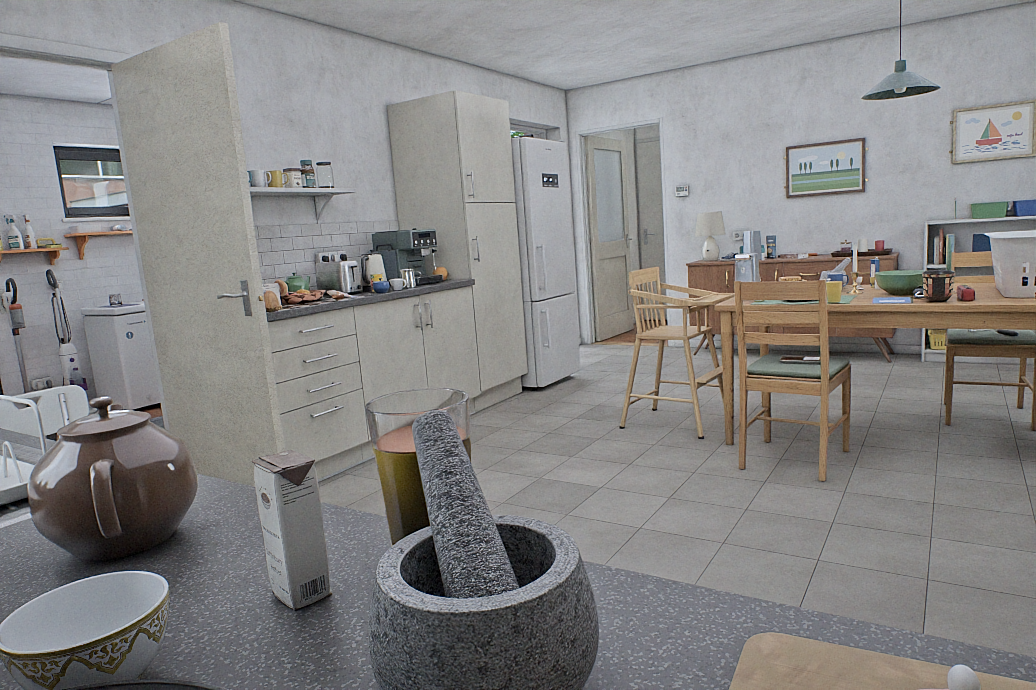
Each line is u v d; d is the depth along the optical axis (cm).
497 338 471.7
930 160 512.0
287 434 324.6
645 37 491.9
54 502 61.0
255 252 278.9
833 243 559.0
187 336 311.8
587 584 40.0
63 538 61.7
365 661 46.4
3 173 506.8
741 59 571.1
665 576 230.8
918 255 527.7
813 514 269.1
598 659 44.7
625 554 248.5
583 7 414.2
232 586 58.2
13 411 235.4
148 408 551.3
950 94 497.6
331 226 418.9
